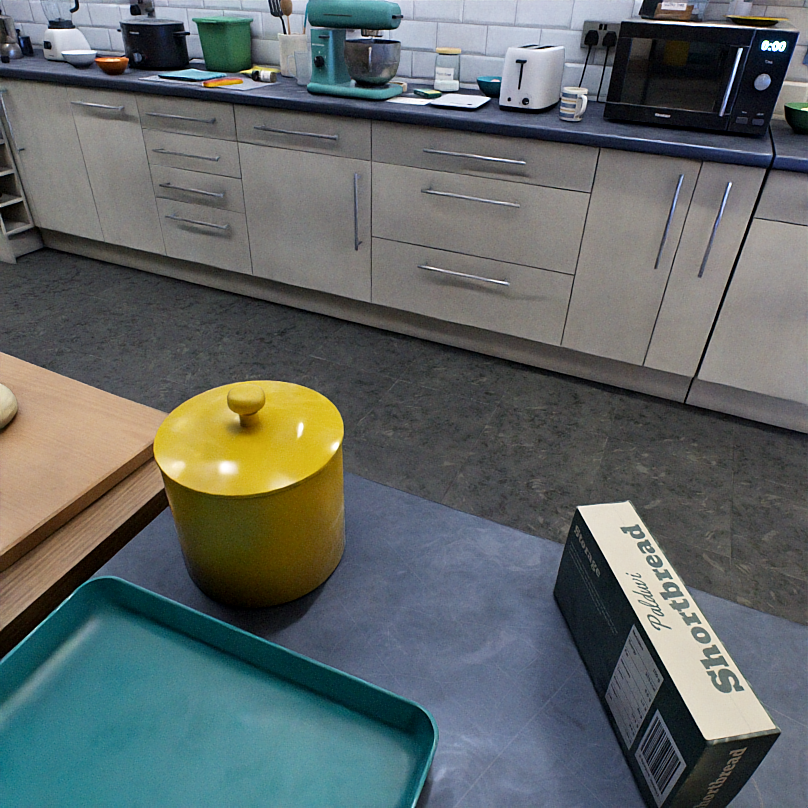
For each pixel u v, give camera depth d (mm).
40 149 2944
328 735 379
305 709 392
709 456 2055
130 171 2777
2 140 2981
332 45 2252
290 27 2731
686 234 1941
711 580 1629
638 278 2074
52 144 2894
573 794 358
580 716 396
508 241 2200
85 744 371
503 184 2103
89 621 438
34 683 400
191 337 2621
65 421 607
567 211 2059
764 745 303
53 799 345
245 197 2584
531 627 450
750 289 1944
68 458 562
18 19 3335
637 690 355
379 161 2250
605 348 2254
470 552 506
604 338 2235
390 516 538
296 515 416
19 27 3360
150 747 370
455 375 2427
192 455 411
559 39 2323
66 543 503
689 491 1911
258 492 390
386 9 2102
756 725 300
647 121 1973
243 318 2774
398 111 2107
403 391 2325
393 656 428
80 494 526
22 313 2762
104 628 436
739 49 1746
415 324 2631
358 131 2224
